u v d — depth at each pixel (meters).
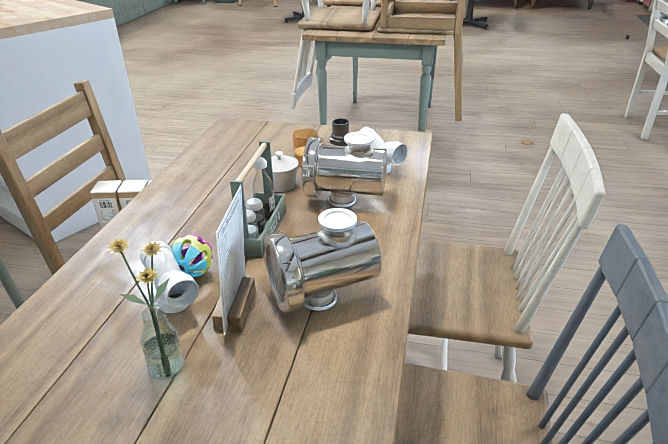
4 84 2.109
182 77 4.521
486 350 1.889
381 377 0.837
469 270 1.536
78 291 1.022
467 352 1.882
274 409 0.790
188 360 0.872
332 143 1.567
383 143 1.374
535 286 1.333
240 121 1.725
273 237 0.893
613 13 6.255
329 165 1.200
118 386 0.830
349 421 0.770
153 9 6.754
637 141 3.328
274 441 0.745
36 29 2.134
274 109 3.880
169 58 4.996
